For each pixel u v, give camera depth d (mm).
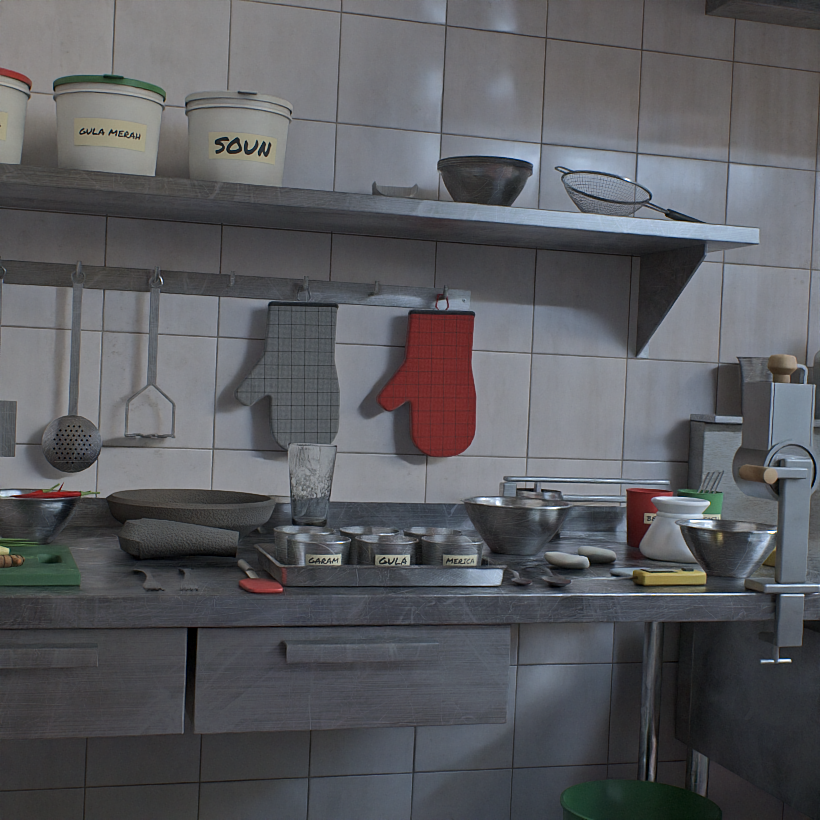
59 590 1582
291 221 2228
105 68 2236
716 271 2578
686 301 2562
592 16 2485
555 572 1922
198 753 2322
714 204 2572
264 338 2330
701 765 2512
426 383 2370
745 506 2524
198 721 1616
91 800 2272
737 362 2598
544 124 2465
